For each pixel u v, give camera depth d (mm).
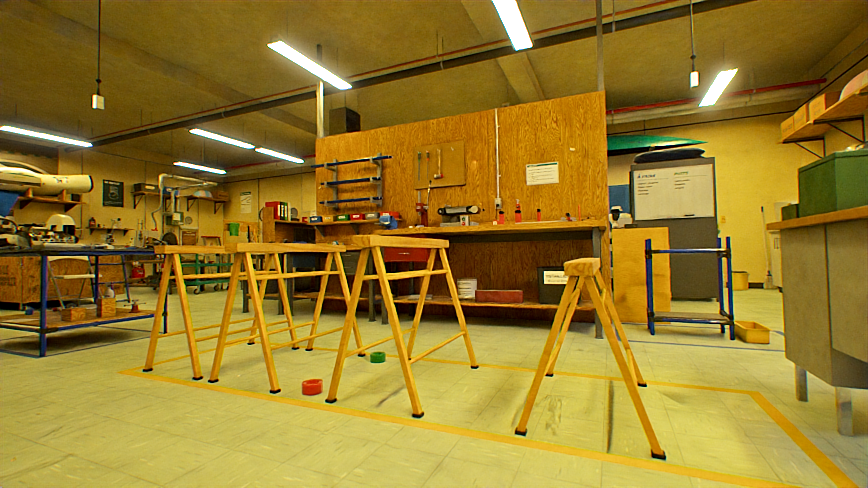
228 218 11509
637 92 6651
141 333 3455
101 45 4627
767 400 1689
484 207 4018
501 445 1334
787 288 1689
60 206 8170
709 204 4925
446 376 2097
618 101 7036
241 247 1944
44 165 7947
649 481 1112
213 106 6953
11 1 3934
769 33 4896
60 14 4281
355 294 1706
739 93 5885
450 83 6177
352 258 3959
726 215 6661
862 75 4041
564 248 3694
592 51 5263
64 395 1901
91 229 8625
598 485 1097
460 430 1452
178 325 3836
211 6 4188
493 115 4003
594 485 1097
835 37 5015
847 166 1245
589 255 3604
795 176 6305
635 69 5806
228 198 11323
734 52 5354
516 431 1408
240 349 2791
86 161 8600
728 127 6679
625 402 1695
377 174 4498
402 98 6738
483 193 4026
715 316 2951
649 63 5628
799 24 4710
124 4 4131
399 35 4802
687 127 6920
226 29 4615
